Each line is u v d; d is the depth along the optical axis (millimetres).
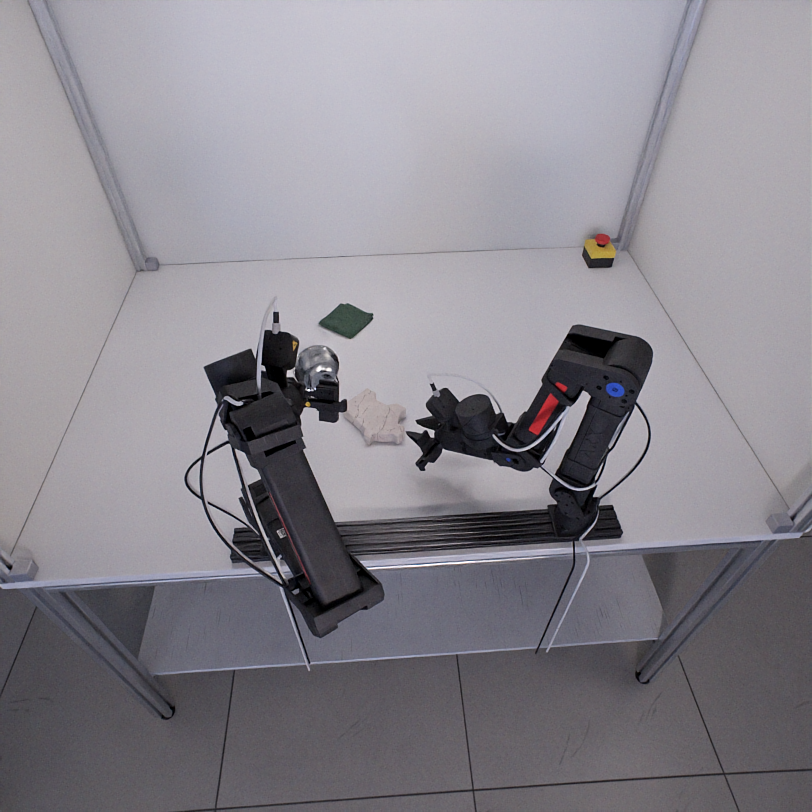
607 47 1331
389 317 1486
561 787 1487
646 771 1510
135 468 1156
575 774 1506
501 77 1363
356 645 1512
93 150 1394
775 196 1071
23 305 1099
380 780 1500
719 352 1271
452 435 1040
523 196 1586
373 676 1679
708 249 1291
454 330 1447
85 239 1353
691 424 1225
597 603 1585
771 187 1080
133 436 1214
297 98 1367
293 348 755
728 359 1240
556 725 1586
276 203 1554
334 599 661
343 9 1244
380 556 1018
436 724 1590
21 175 1116
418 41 1297
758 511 1074
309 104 1379
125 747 1558
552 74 1365
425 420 1135
